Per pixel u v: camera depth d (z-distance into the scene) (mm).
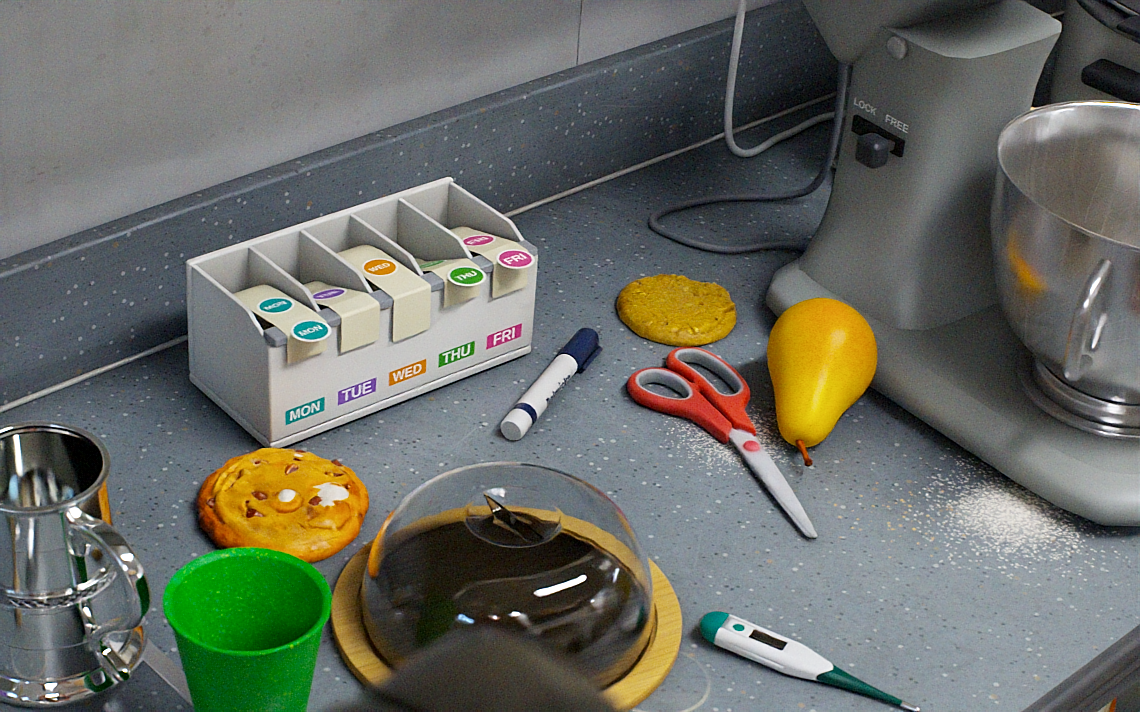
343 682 1141
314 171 1437
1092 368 1287
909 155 1397
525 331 1418
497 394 1392
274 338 1268
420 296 1331
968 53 1345
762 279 1547
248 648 1087
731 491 1319
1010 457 1326
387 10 1451
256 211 1416
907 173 1403
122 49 1305
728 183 1672
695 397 1387
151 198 1378
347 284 1342
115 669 1096
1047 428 1338
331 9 1414
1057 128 1387
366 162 1469
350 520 1245
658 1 1649
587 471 1326
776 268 1562
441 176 1529
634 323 1468
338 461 1289
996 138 1414
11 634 1086
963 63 1341
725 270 1554
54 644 1090
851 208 1451
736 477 1332
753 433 1364
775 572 1252
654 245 1578
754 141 1740
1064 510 1326
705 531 1282
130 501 1263
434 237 1395
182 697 1119
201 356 1351
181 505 1264
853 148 1436
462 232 1418
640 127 1664
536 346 1446
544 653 315
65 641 1092
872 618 1221
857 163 1437
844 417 1399
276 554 1065
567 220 1601
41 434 1111
